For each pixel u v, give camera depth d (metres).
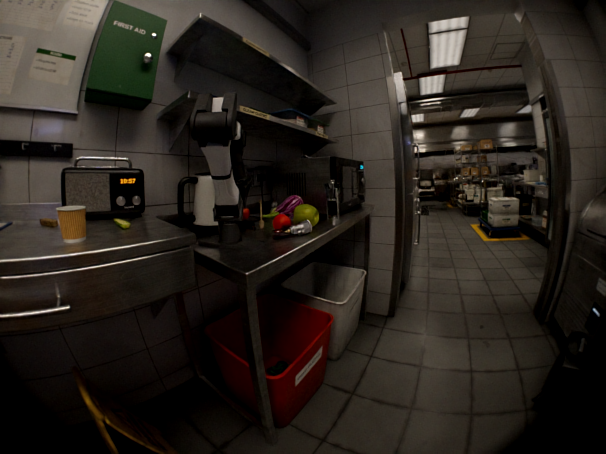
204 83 0.881
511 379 0.354
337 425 0.474
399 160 1.283
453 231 3.032
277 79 1.063
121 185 0.493
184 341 0.658
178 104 0.579
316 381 0.675
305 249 0.570
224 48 0.744
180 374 0.615
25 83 0.281
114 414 0.197
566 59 0.528
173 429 0.372
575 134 0.558
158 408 0.454
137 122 0.636
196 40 0.658
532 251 1.510
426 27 2.248
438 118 6.788
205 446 0.329
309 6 1.604
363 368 0.810
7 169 0.259
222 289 0.900
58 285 0.171
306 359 0.592
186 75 0.801
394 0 1.237
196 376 0.646
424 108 4.899
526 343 0.504
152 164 0.685
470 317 0.978
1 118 0.231
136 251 0.296
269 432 0.383
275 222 0.668
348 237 1.482
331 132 1.578
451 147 6.712
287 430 0.463
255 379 0.402
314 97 1.339
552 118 0.716
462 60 2.877
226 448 0.340
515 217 2.132
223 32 0.643
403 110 1.550
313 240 0.610
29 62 0.278
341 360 0.898
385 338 1.027
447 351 0.763
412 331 1.034
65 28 0.355
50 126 0.380
